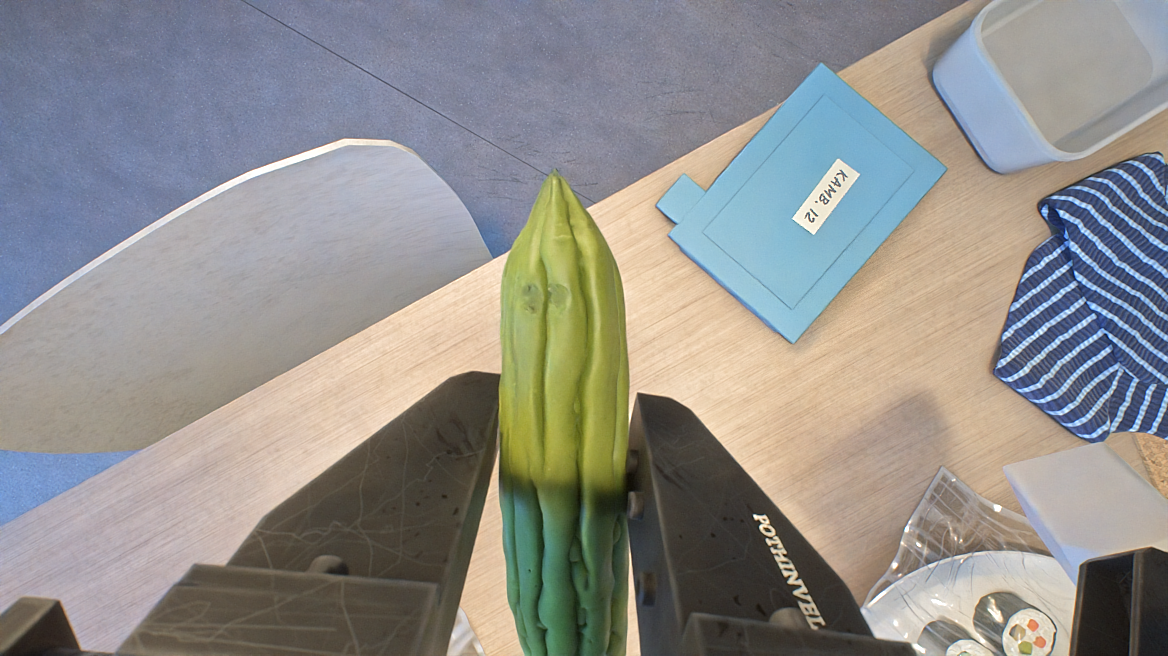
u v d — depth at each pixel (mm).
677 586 83
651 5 1187
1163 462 393
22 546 408
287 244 433
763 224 394
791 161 395
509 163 1181
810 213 393
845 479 399
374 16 1197
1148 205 390
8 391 391
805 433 401
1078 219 384
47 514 409
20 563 408
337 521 85
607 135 1179
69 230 1193
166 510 407
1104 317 386
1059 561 248
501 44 1190
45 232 1194
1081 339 391
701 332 405
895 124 396
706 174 408
